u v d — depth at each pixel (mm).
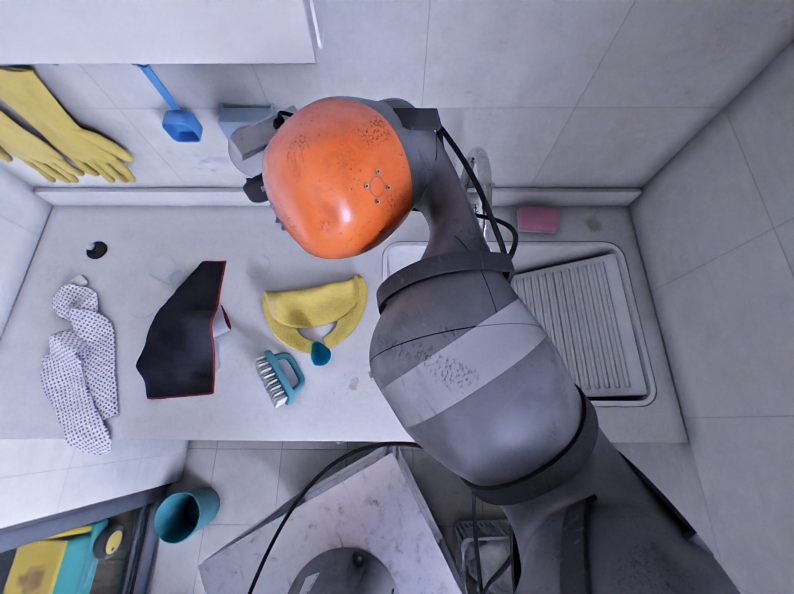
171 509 1408
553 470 238
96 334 827
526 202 937
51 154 742
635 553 205
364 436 759
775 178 582
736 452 648
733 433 654
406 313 238
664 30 543
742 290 637
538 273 1018
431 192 320
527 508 275
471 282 237
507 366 219
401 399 243
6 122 662
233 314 854
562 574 214
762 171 603
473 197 917
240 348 826
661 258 833
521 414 216
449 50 574
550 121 707
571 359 905
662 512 246
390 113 288
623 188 899
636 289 869
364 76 617
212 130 733
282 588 711
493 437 215
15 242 870
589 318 908
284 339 829
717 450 686
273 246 916
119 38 251
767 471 593
